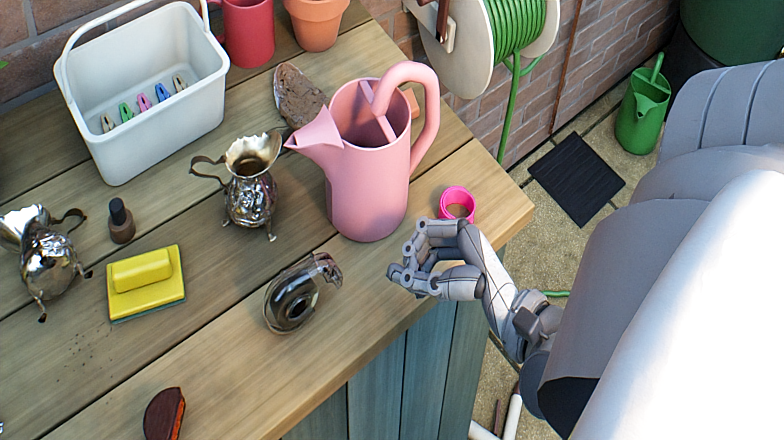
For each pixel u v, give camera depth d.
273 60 0.998
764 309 0.136
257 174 0.741
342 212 0.804
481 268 0.695
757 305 0.136
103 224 0.723
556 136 2.358
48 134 0.775
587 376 0.182
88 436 0.561
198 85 0.806
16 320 0.604
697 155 0.227
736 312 0.134
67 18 0.812
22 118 0.775
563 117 2.374
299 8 0.966
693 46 2.427
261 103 0.933
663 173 0.233
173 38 0.904
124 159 0.751
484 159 0.985
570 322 0.208
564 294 1.901
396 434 0.975
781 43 2.345
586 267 0.221
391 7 1.380
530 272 1.937
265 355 0.689
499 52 1.343
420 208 0.892
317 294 0.725
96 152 0.718
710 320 0.131
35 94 0.811
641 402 0.115
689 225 0.195
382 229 0.829
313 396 0.679
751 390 0.122
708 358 0.124
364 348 0.732
